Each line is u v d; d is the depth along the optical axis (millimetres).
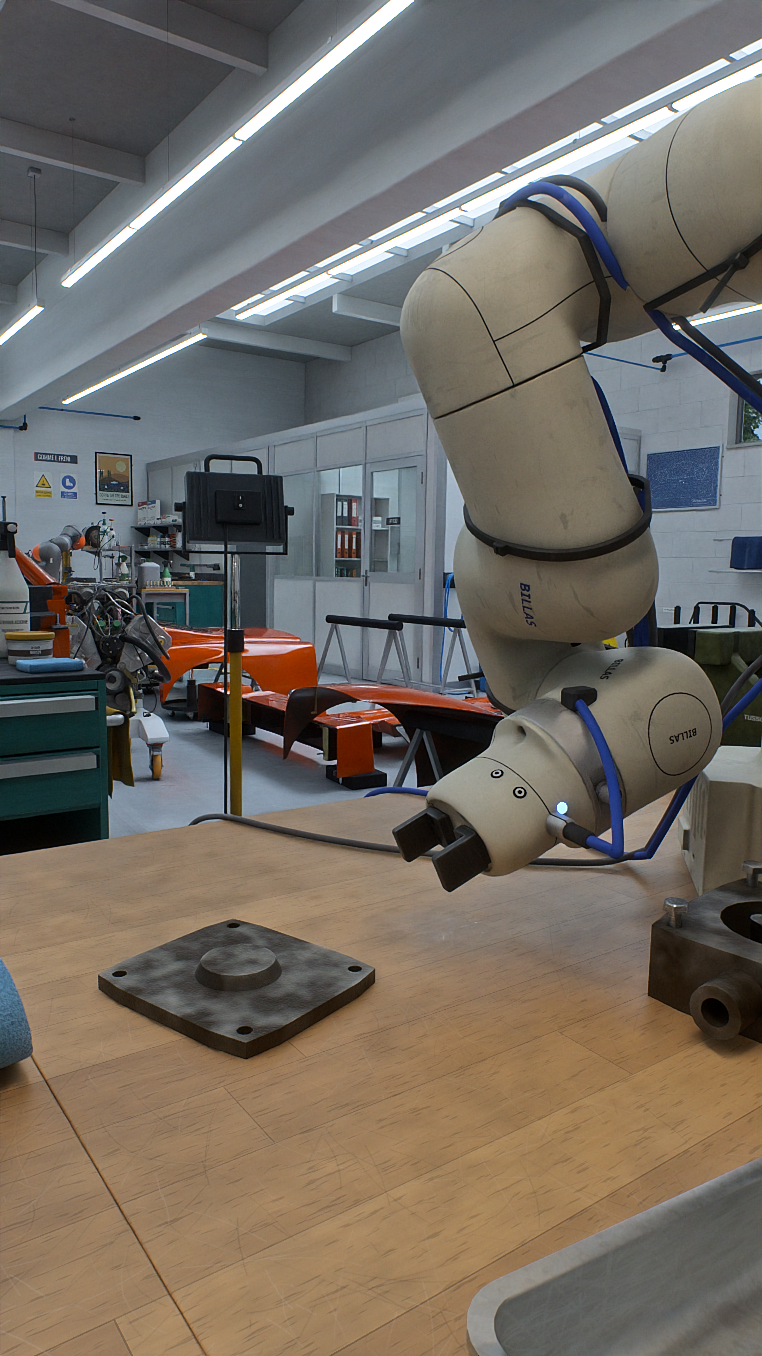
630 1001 402
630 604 431
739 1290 234
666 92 6377
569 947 460
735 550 8218
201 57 5790
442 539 7841
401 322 426
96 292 8101
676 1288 227
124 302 7541
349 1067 346
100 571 8728
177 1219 263
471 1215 267
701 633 911
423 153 4242
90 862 579
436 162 4186
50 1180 279
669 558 9002
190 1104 320
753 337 8007
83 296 8403
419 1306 233
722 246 353
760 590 8211
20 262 9814
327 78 5029
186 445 13502
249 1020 366
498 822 422
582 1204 272
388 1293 237
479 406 410
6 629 1803
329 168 4902
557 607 435
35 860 581
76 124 6700
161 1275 242
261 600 11415
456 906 514
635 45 3233
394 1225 262
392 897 526
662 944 400
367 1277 243
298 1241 255
